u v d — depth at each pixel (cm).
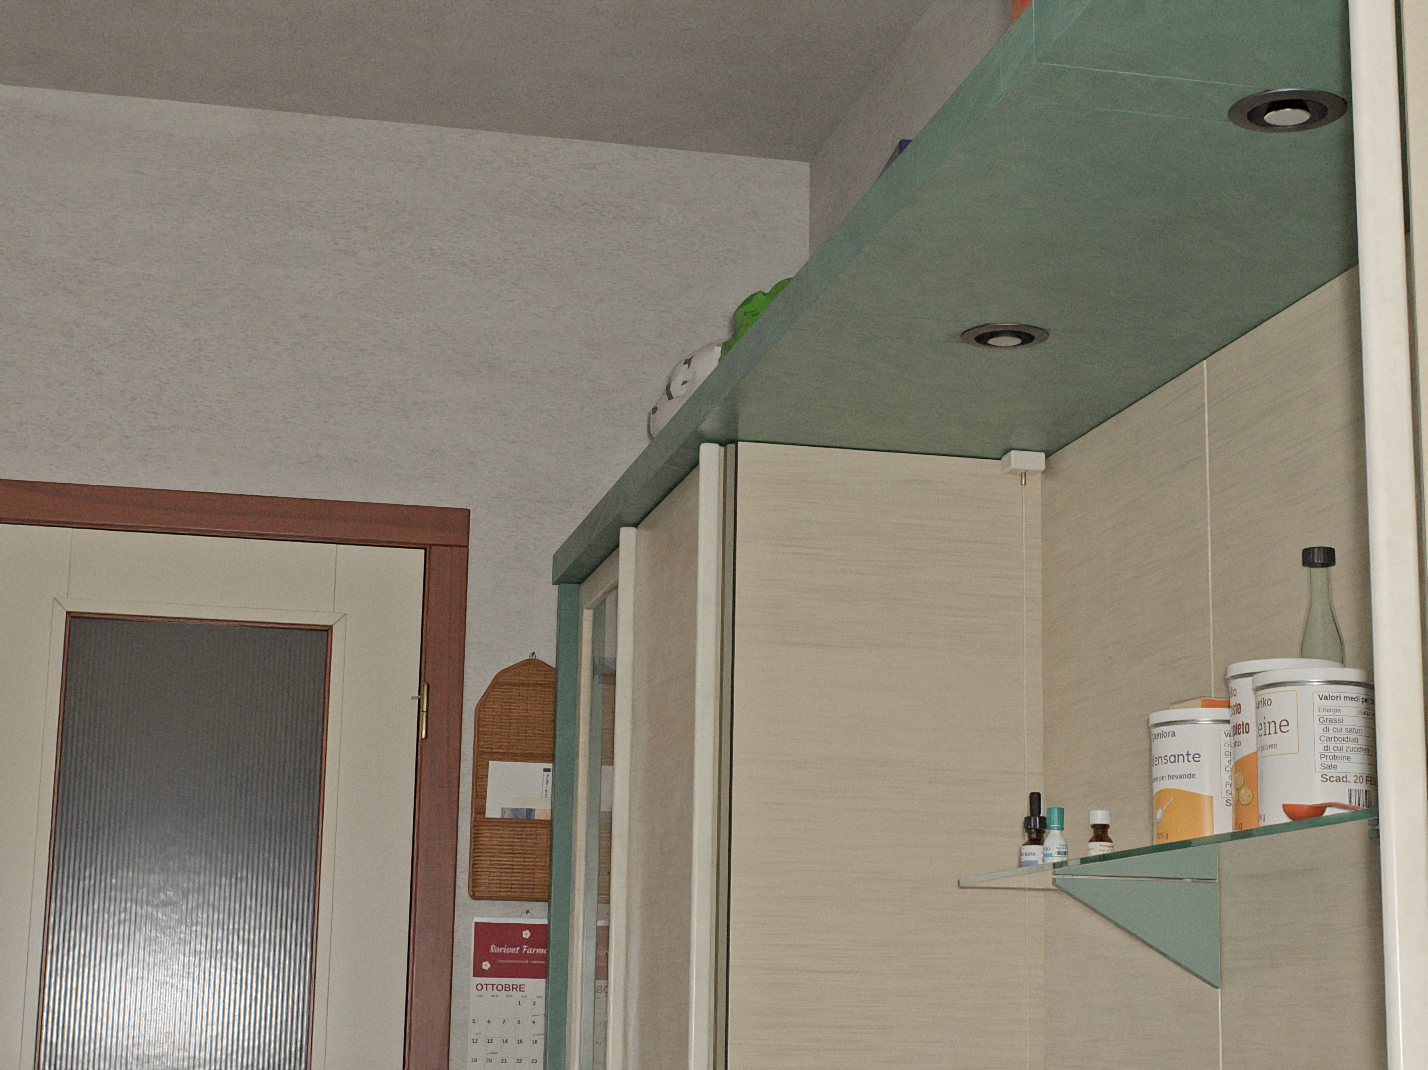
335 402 408.5
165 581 396.7
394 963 393.2
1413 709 124.0
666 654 318.6
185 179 410.1
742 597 290.8
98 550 395.3
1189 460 257.5
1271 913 231.7
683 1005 294.9
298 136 416.0
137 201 407.5
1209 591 250.4
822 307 239.6
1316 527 227.5
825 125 418.5
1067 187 204.2
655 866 317.0
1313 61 176.7
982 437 291.1
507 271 419.8
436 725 400.5
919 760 291.9
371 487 407.1
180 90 407.5
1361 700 192.3
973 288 232.6
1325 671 191.7
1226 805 210.8
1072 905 282.6
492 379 415.5
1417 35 129.4
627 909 334.3
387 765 399.1
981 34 343.1
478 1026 393.6
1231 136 191.8
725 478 294.3
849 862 287.5
